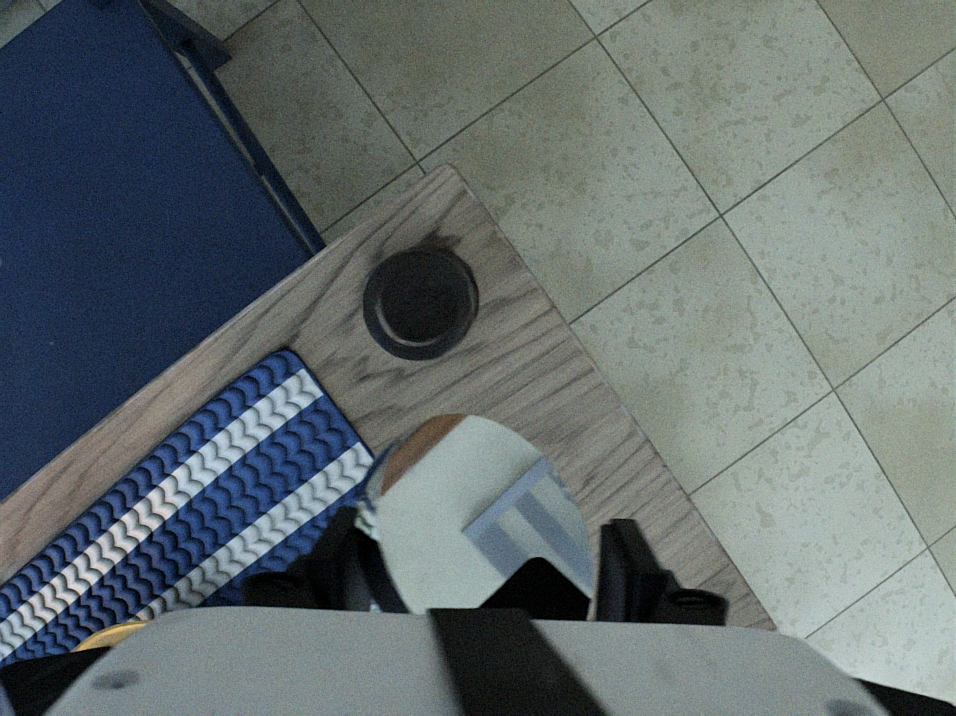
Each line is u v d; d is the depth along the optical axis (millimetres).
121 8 778
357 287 518
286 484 530
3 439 828
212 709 88
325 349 522
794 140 1240
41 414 825
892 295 1269
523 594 188
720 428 1292
